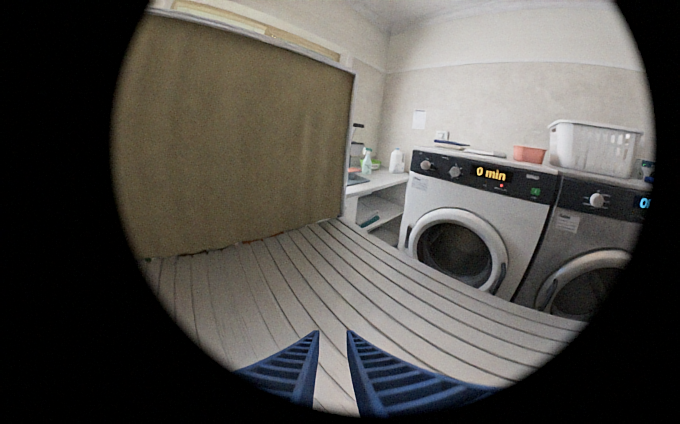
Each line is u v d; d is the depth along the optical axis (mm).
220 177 460
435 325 335
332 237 721
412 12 1593
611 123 695
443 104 1593
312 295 393
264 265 456
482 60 1330
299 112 671
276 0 969
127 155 222
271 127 586
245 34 433
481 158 707
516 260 573
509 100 1210
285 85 603
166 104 309
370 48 1802
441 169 829
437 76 1629
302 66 646
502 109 1249
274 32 1123
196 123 389
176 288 233
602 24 633
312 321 319
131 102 219
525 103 1128
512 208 613
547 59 982
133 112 229
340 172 885
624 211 302
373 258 606
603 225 358
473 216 697
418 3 1435
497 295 597
